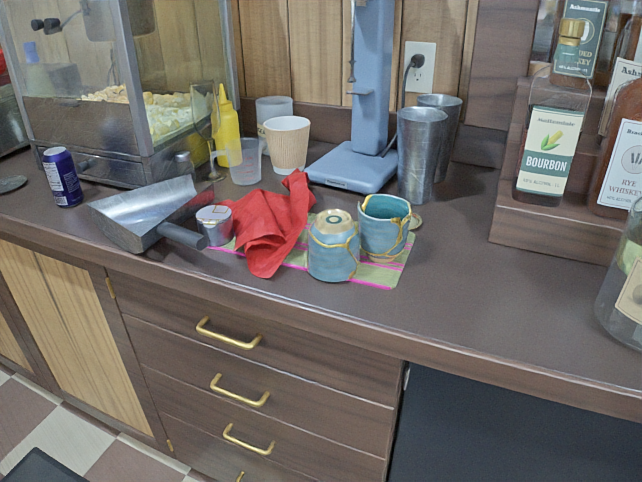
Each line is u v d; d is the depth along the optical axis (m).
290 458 0.942
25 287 1.097
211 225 0.730
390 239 0.663
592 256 0.685
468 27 0.904
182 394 0.995
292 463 0.951
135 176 0.910
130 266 0.755
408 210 0.684
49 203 0.920
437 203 0.877
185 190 0.896
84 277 0.926
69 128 0.924
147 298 0.845
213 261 0.726
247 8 1.086
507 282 0.662
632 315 0.510
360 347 0.666
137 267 0.747
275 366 0.782
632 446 0.572
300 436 0.874
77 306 1.013
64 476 1.295
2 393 1.571
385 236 0.660
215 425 1.007
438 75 0.984
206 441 1.078
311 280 0.679
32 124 0.974
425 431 0.738
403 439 0.774
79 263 0.892
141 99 0.813
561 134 0.628
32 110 0.949
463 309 0.615
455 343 0.561
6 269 1.097
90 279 0.919
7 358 1.493
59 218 0.862
